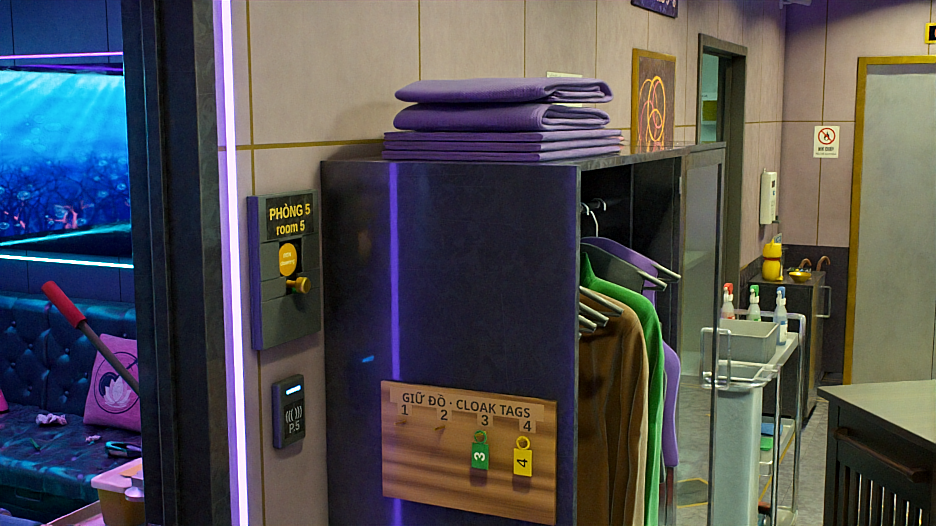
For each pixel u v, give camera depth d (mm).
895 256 6650
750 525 3683
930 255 6563
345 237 1922
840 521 3386
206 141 1617
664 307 2750
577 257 1743
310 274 1877
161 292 1654
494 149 1865
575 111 2009
